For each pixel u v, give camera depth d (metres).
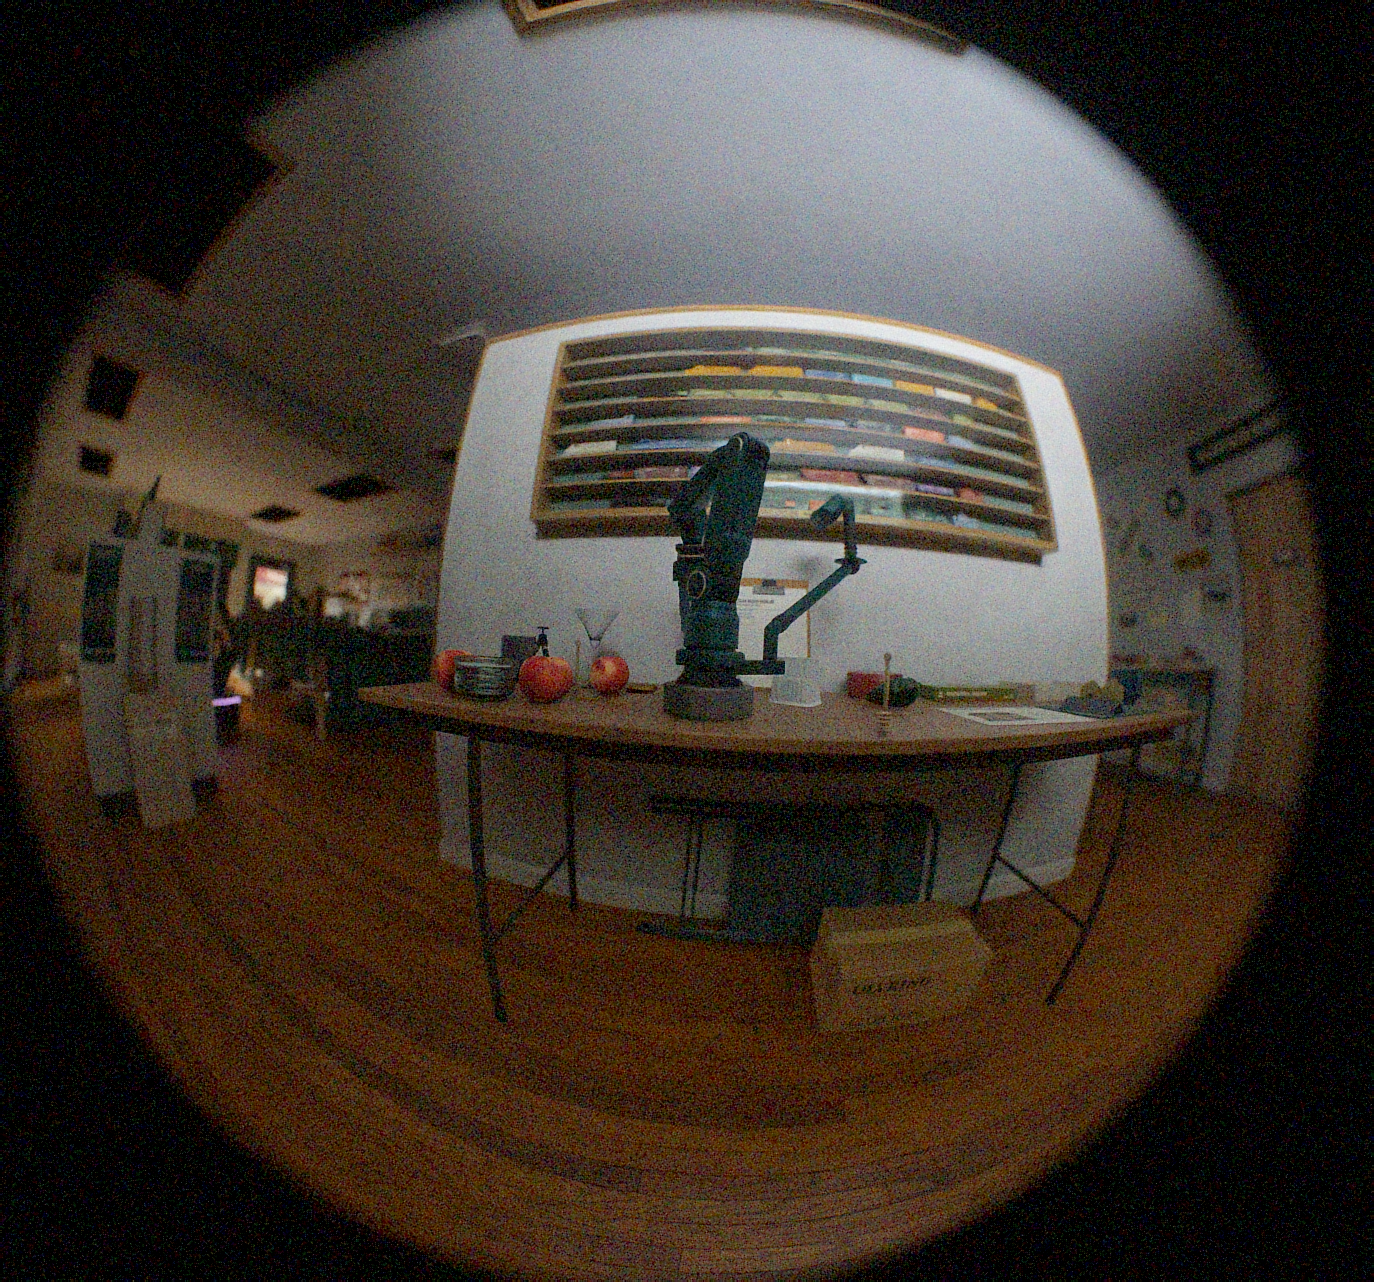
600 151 0.670
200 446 1.786
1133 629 1.738
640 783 1.106
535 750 1.162
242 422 1.789
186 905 0.363
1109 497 1.893
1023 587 0.928
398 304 1.312
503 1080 0.389
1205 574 0.884
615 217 1.018
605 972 0.780
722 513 0.577
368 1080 0.262
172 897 0.340
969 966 0.483
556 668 0.637
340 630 2.384
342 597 2.581
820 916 0.877
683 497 0.677
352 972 0.536
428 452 3.112
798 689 0.742
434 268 1.142
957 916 0.647
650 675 1.112
